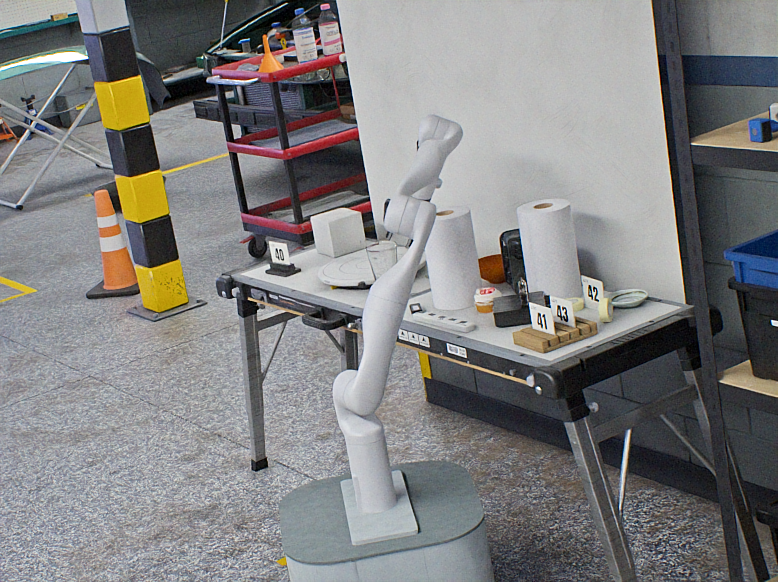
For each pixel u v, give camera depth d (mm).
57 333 6697
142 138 6501
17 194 9797
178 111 11775
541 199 3997
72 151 10052
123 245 7134
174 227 8189
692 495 4177
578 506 4228
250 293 4487
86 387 5933
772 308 3160
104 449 5273
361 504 3683
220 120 8719
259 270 4545
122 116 6441
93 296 7123
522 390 4691
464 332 3687
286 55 7112
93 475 5068
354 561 3504
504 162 4080
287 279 4400
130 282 7153
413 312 3881
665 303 3635
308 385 5508
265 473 4823
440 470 3865
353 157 9057
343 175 8649
